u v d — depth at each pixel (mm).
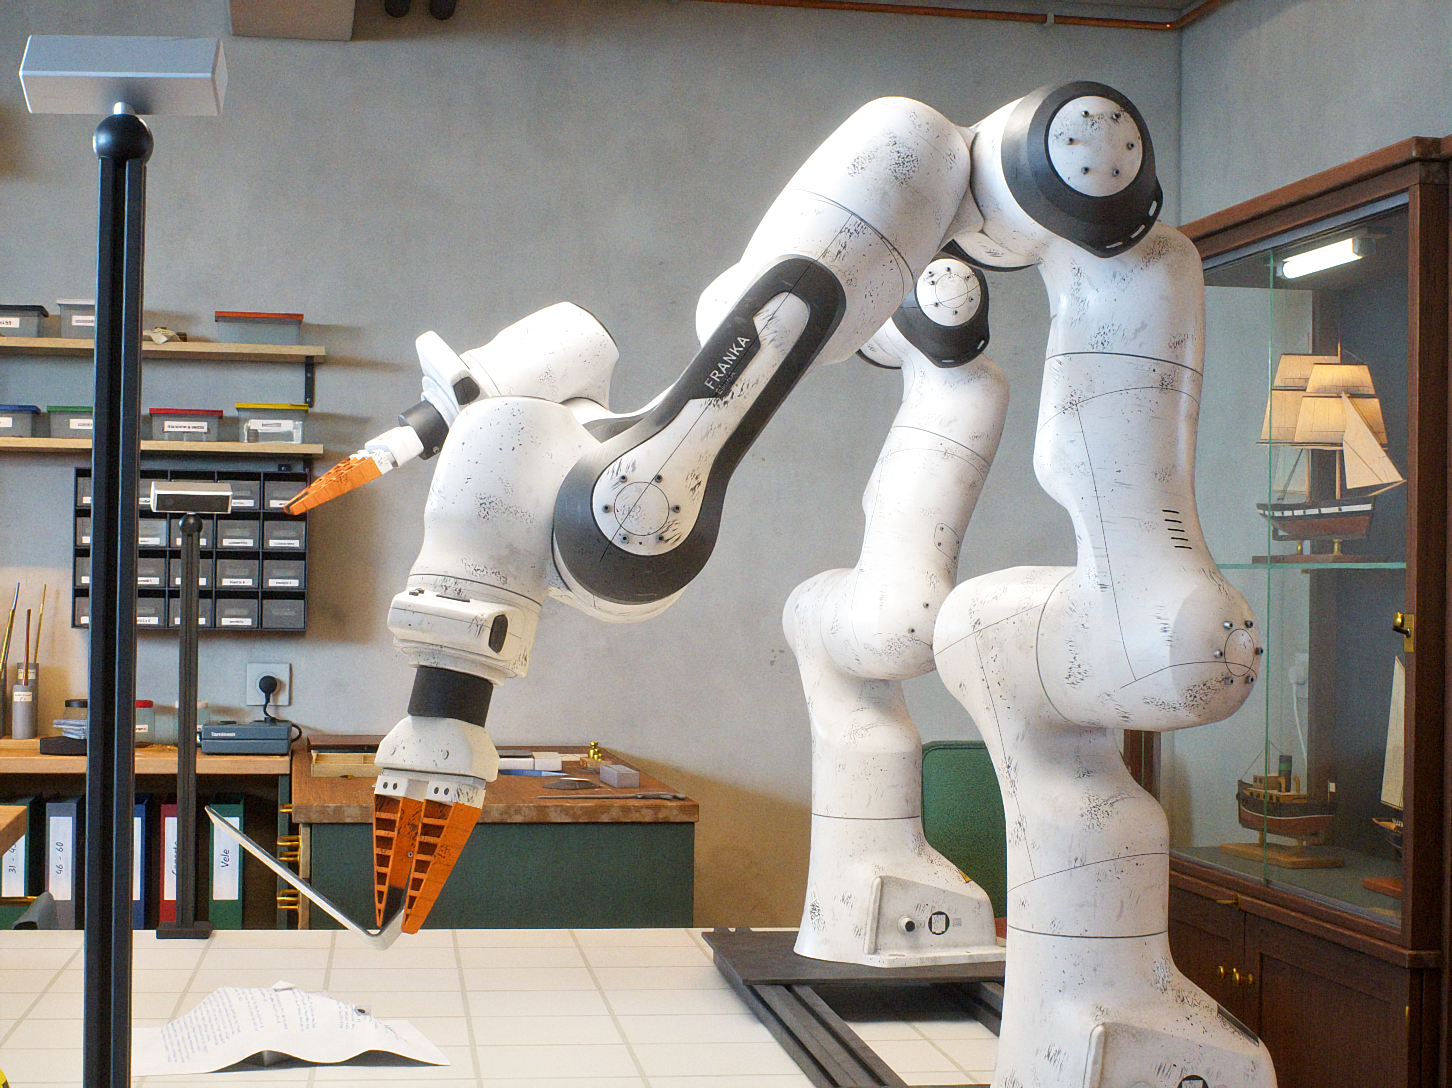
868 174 1543
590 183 4773
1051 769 1592
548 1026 2189
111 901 1071
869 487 2375
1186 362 1594
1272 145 4528
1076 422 1588
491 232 4735
